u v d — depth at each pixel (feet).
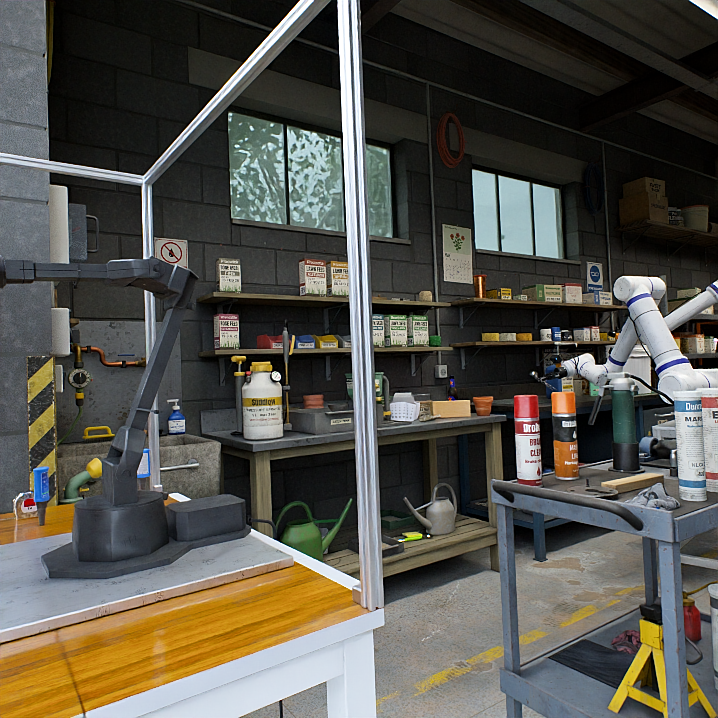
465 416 10.095
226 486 9.439
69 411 8.162
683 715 3.718
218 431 9.316
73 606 2.170
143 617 2.156
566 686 4.752
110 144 8.663
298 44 10.647
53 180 8.199
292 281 10.320
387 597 9.184
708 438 4.498
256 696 1.879
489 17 11.331
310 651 1.968
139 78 8.954
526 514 11.190
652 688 4.366
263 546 2.829
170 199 9.157
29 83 4.892
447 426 9.419
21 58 4.867
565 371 11.352
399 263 11.747
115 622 2.122
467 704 6.198
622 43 10.977
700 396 4.240
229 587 2.426
